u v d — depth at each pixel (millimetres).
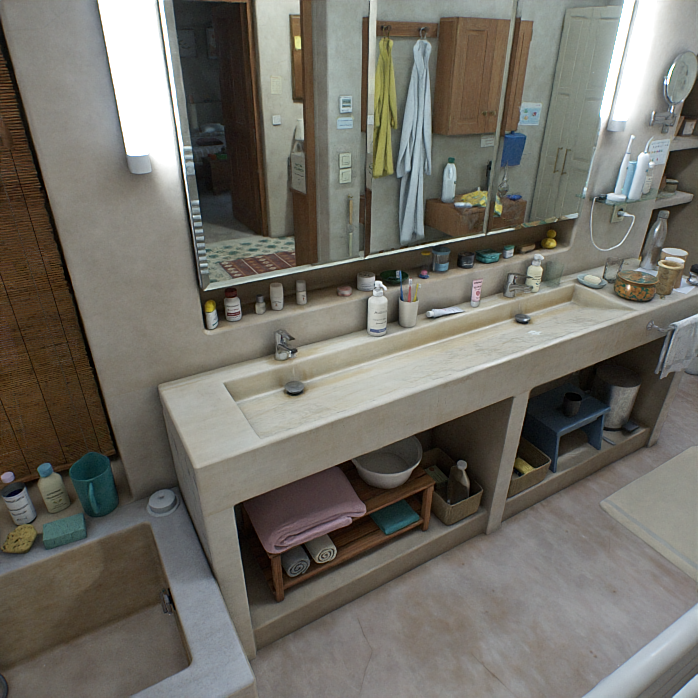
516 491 2139
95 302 1325
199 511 1352
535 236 2279
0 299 1399
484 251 2059
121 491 1693
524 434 2374
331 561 1796
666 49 1977
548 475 2259
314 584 1788
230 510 1336
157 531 1553
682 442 2638
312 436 1367
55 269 1436
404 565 1937
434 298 1935
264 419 1460
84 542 1516
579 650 1711
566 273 2279
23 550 1462
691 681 605
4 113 1225
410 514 1952
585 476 2413
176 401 1445
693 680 606
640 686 368
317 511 1643
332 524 1647
